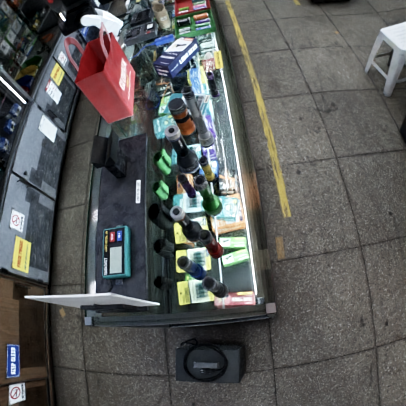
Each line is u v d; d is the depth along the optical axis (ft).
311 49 6.900
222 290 1.957
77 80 2.397
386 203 5.038
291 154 5.855
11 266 4.695
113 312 2.197
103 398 4.861
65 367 5.249
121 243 2.270
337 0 7.605
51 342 5.523
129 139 2.766
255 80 6.808
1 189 4.778
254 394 4.403
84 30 8.195
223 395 4.505
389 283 4.522
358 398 3.916
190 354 3.984
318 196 5.417
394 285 4.481
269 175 5.795
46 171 6.251
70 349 5.379
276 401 4.269
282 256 5.176
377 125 5.657
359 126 5.746
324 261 4.972
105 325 2.234
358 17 7.164
